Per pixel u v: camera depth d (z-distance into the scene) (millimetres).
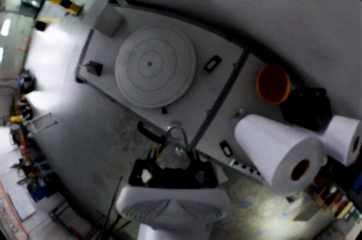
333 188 478
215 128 364
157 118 395
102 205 1726
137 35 322
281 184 129
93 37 390
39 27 1157
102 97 1200
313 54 164
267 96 300
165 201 66
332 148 135
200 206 64
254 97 323
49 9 1238
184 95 364
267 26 207
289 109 258
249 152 231
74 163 1632
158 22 333
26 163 976
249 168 349
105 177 1464
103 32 321
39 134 1990
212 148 378
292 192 127
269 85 300
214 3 234
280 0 114
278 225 1085
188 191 75
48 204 1618
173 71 324
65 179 1967
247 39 316
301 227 1002
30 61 1700
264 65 298
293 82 284
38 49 1488
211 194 72
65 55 1247
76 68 436
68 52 1223
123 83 361
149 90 347
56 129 1602
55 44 1282
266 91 305
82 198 1929
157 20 332
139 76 346
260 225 1139
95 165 1462
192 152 225
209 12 284
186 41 301
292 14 123
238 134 315
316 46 137
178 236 63
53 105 1506
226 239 1310
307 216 942
